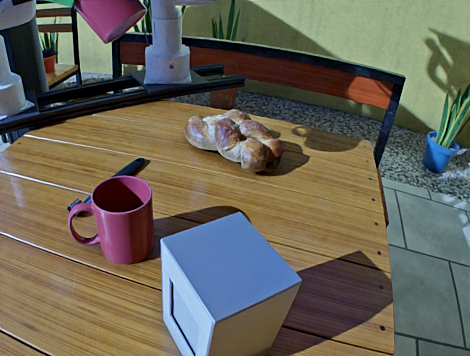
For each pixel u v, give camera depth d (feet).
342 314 1.353
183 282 0.979
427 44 6.226
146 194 1.583
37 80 3.864
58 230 1.787
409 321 3.737
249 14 7.694
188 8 8.168
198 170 2.159
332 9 6.792
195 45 3.848
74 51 6.578
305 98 8.517
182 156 2.285
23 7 2.227
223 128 2.108
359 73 3.275
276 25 7.610
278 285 0.917
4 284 1.522
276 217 1.821
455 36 5.748
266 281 0.929
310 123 7.700
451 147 5.964
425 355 3.353
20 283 1.528
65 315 1.402
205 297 0.898
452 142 5.822
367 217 1.800
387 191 5.739
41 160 2.305
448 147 5.953
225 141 2.094
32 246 1.725
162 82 2.967
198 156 2.281
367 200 1.913
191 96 8.836
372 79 3.272
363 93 3.400
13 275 1.563
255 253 1.007
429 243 4.719
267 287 0.914
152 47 3.077
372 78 3.266
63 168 2.219
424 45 6.278
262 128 2.119
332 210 1.852
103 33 1.452
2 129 2.614
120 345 1.298
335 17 6.882
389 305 1.362
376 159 3.705
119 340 1.315
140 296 1.472
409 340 3.539
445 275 4.216
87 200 1.945
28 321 1.377
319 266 1.558
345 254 1.604
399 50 6.657
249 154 1.989
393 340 1.231
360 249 1.623
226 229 1.086
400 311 3.865
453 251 4.552
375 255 1.587
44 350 1.279
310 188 2.006
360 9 6.498
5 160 2.330
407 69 6.836
